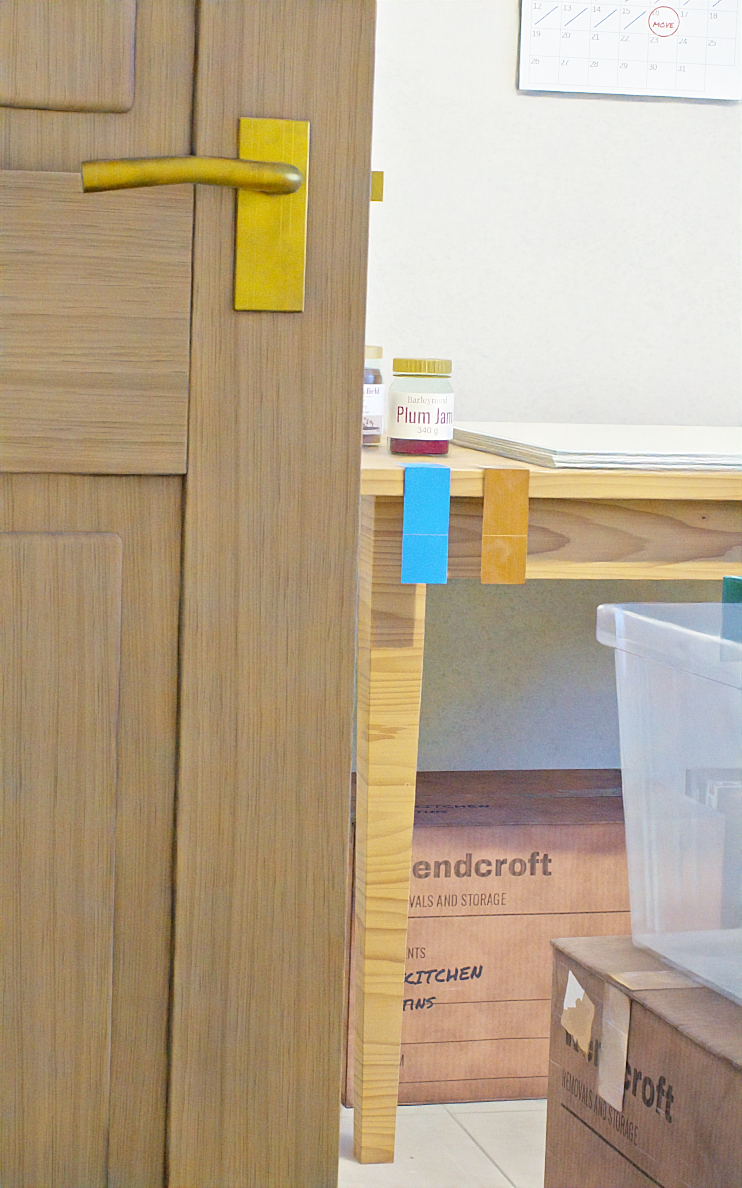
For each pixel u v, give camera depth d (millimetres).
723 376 3739
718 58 3674
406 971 3246
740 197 3716
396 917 3019
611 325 3695
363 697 3006
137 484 1646
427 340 3639
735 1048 1889
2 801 1638
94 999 1667
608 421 3709
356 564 1676
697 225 3707
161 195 1619
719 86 3678
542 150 3646
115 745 1655
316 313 1651
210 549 1650
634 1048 2018
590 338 3690
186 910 1671
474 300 3648
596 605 3734
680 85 3666
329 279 1651
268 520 1658
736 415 3750
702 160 3698
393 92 3591
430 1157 3081
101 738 1650
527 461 3081
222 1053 1687
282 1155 1705
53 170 1612
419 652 2986
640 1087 2005
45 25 1594
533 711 3730
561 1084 2152
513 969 3280
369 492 2912
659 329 3711
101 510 1642
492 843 3258
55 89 1600
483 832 3254
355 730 3675
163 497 1651
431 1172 3030
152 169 1558
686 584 3760
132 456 1632
